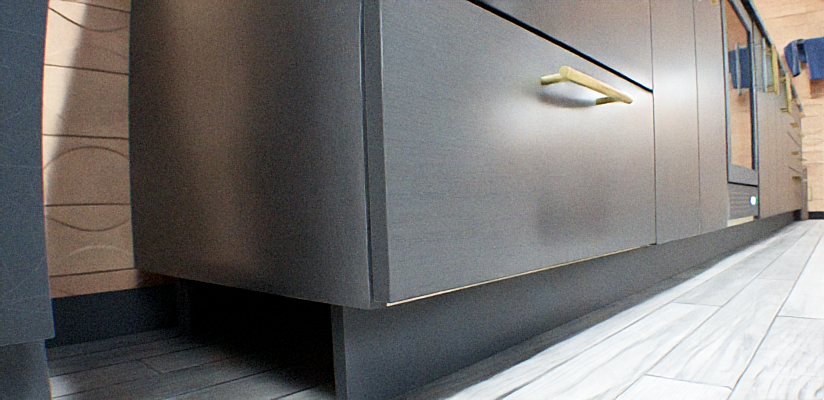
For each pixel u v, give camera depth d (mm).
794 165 3138
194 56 547
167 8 598
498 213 475
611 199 694
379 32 357
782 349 561
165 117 606
